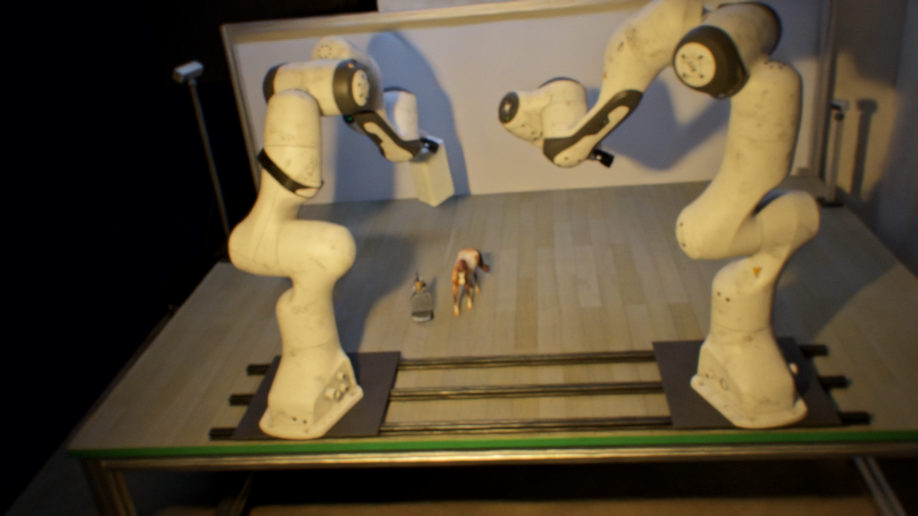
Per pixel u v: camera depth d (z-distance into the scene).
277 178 1.444
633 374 1.638
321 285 1.475
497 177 2.644
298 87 1.505
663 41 1.307
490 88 2.515
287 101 1.441
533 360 1.694
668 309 1.863
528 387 1.603
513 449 1.514
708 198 1.361
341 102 1.501
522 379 1.660
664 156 2.564
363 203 2.701
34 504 2.683
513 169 2.627
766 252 1.386
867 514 2.290
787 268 1.990
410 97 1.901
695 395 1.512
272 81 1.530
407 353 1.798
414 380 1.696
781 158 1.273
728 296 1.429
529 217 2.449
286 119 1.438
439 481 2.587
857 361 1.606
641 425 1.472
